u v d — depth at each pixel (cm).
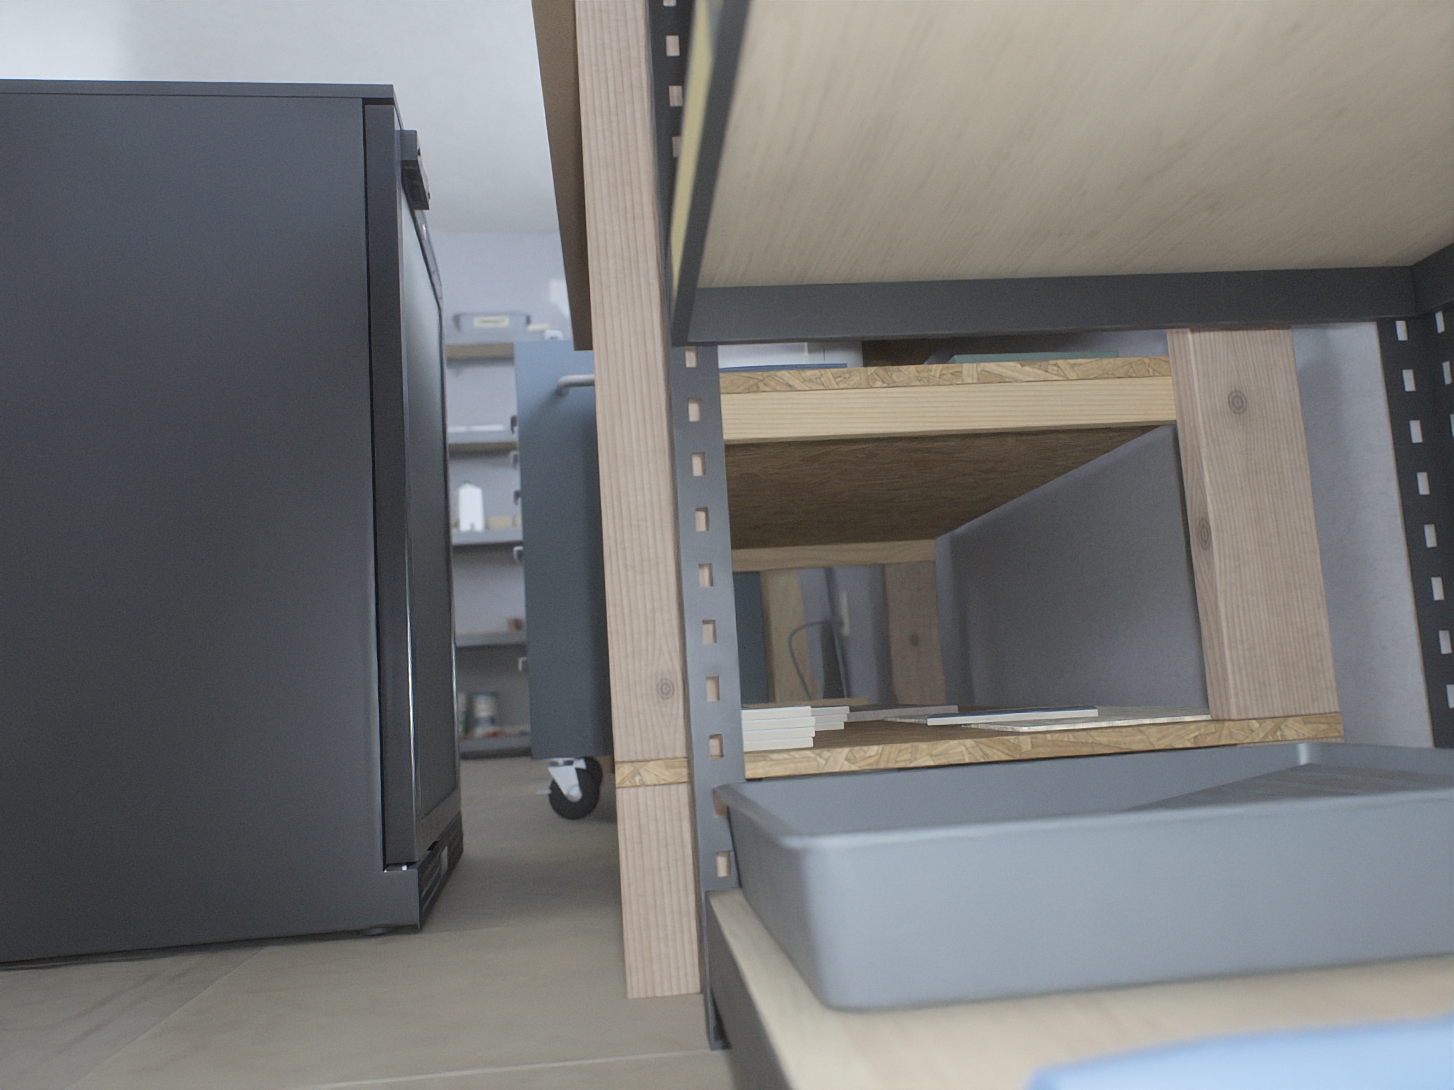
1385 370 84.2
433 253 166.9
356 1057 74.2
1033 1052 39.3
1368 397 92.2
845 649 305.9
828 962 45.1
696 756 76.6
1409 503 83.0
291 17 368.1
